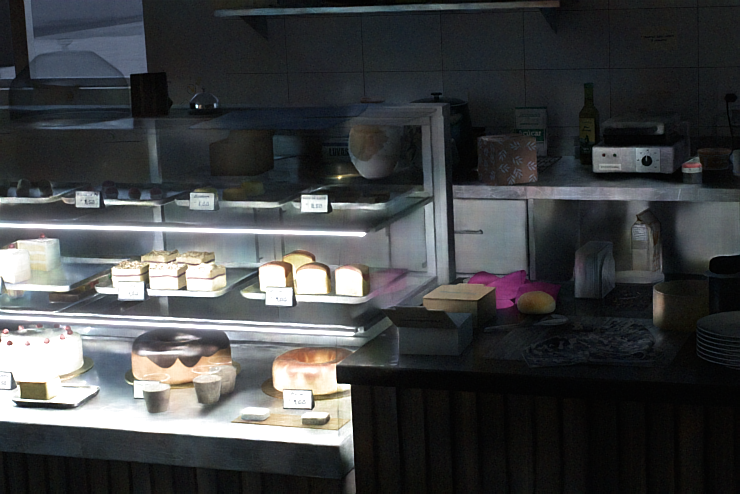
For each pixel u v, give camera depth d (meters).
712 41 5.404
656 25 5.459
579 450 2.996
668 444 2.933
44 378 3.595
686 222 5.532
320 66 5.919
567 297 3.557
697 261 5.546
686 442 2.920
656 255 5.448
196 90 6.115
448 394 3.066
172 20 6.093
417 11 5.746
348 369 3.097
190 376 3.663
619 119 5.171
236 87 6.055
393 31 5.793
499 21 5.648
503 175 5.072
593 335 3.130
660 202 5.550
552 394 2.960
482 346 3.183
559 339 3.108
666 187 4.908
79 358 3.842
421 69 5.784
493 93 5.708
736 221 5.471
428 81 5.784
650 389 2.893
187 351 3.655
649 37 5.474
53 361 3.772
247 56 6.014
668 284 3.304
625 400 2.914
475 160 5.645
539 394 2.970
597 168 5.147
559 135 5.654
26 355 3.750
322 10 5.581
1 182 4.006
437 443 3.095
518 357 3.083
